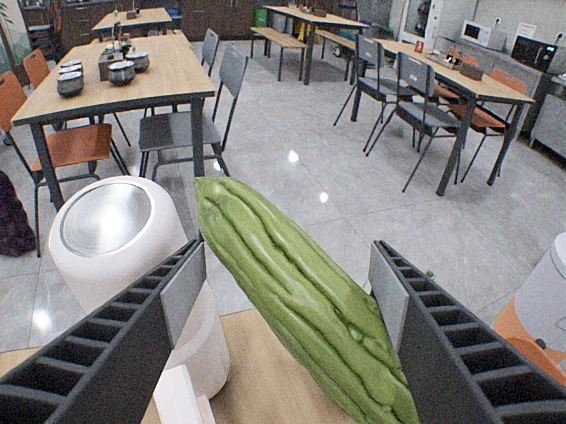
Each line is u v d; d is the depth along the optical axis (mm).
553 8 2793
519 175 2528
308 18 3323
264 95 3273
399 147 2617
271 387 361
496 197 2177
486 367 58
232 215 122
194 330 224
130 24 2567
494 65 3236
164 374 219
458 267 1588
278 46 5387
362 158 2397
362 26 3364
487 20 3558
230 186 132
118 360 61
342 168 2255
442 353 60
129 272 155
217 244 124
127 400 62
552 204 2208
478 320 67
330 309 107
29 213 1616
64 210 174
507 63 3058
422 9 4081
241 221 121
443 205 2021
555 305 793
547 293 822
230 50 1475
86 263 150
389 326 97
